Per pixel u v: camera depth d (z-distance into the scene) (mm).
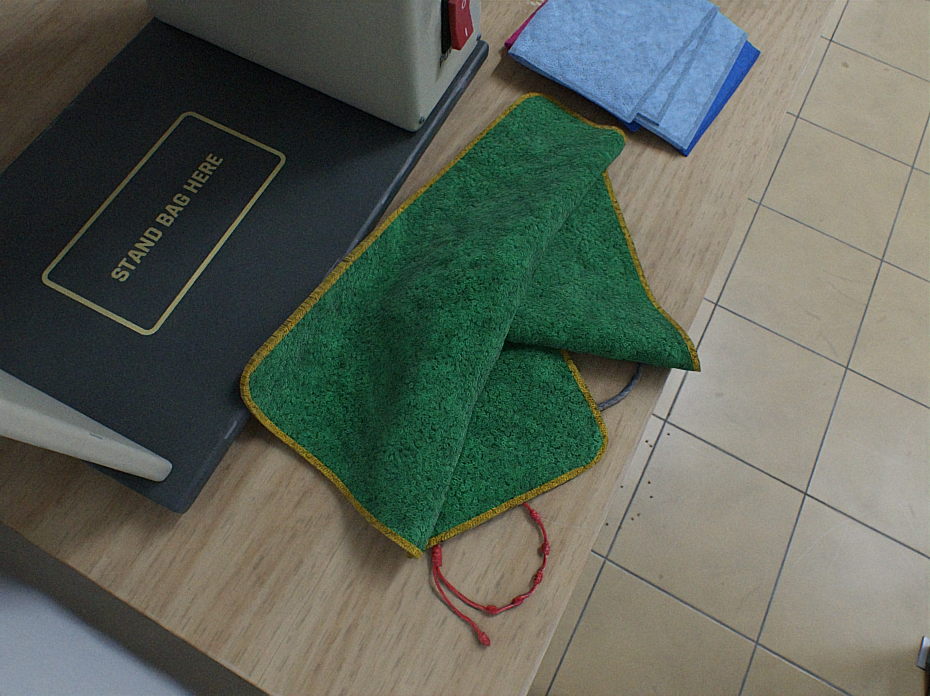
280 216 378
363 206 384
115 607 399
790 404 1334
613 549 1206
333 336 371
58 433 225
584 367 380
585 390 366
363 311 379
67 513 334
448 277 357
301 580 328
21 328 344
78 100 402
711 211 427
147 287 357
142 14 465
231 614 321
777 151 1582
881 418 1333
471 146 431
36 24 456
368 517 325
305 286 362
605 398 374
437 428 333
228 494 342
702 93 451
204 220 375
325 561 332
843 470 1287
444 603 328
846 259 1475
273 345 336
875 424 1327
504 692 314
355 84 383
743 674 1137
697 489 1257
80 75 442
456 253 366
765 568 1207
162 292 356
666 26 457
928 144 1617
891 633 1176
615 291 391
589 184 400
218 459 330
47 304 350
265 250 369
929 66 1718
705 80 455
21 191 375
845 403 1341
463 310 346
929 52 1738
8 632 290
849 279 1455
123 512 336
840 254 1479
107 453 259
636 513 1233
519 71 464
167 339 346
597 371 380
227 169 389
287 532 337
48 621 325
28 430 211
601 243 408
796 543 1228
